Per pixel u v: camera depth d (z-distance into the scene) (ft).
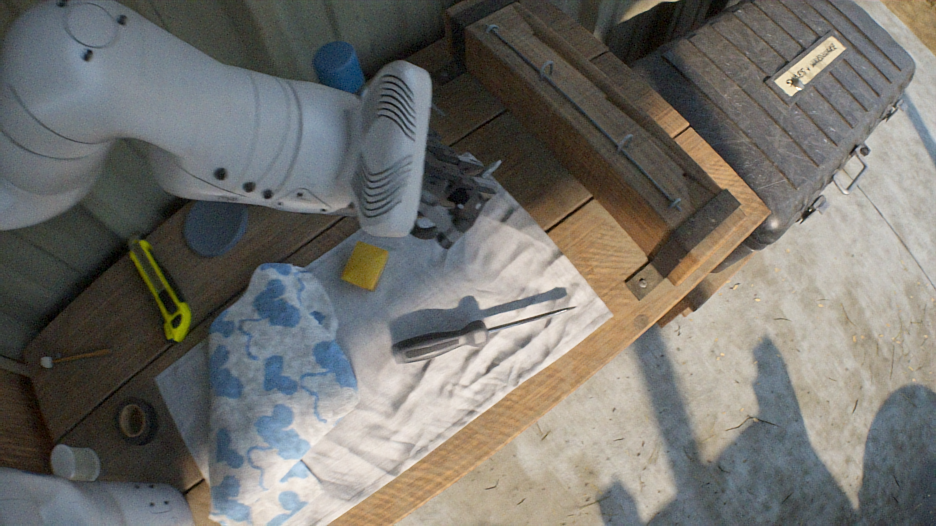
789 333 4.759
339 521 1.758
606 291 2.043
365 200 0.881
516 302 2.031
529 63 2.063
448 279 2.065
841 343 4.698
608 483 4.349
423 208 1.161
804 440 4.383
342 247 2.116
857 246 5.066
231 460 1.721
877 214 5.204
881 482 4.153
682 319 4.841
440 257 2.097
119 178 1.939
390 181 0.857
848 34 3.274
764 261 5.024
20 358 2.021
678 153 1.914
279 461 1.733
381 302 2.036
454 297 2.039
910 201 5.268
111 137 0.540
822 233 5.124
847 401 4.486
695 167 1.893
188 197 0.769
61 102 0.452
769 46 3.198
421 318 2.013
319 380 1.829
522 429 1.874
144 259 2.064
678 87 3.044
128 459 1.812
